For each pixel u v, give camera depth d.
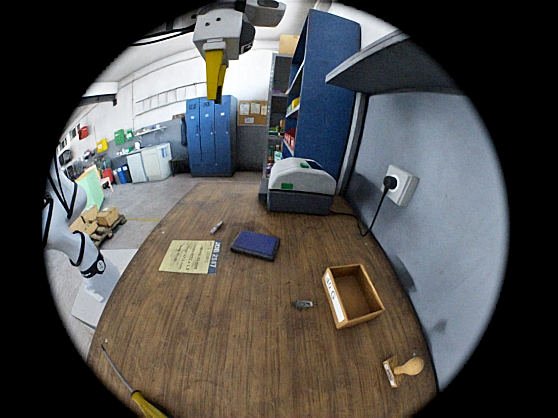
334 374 0.157
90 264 0.230
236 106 2.574
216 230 0.416
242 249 0.350
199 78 2.030
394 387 0.109
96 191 1.716
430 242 0.232
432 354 0.131
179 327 0.197
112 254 0.434
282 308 0.258
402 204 0.309
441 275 0.187
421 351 0.149
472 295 0.095
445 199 0.188
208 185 0.666
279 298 0.274
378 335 0.204
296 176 0.428
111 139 2.378
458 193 0.151
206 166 2.973
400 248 0.335
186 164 3.367
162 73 1.680
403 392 0.093
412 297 0.259
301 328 0.228
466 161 0.115
